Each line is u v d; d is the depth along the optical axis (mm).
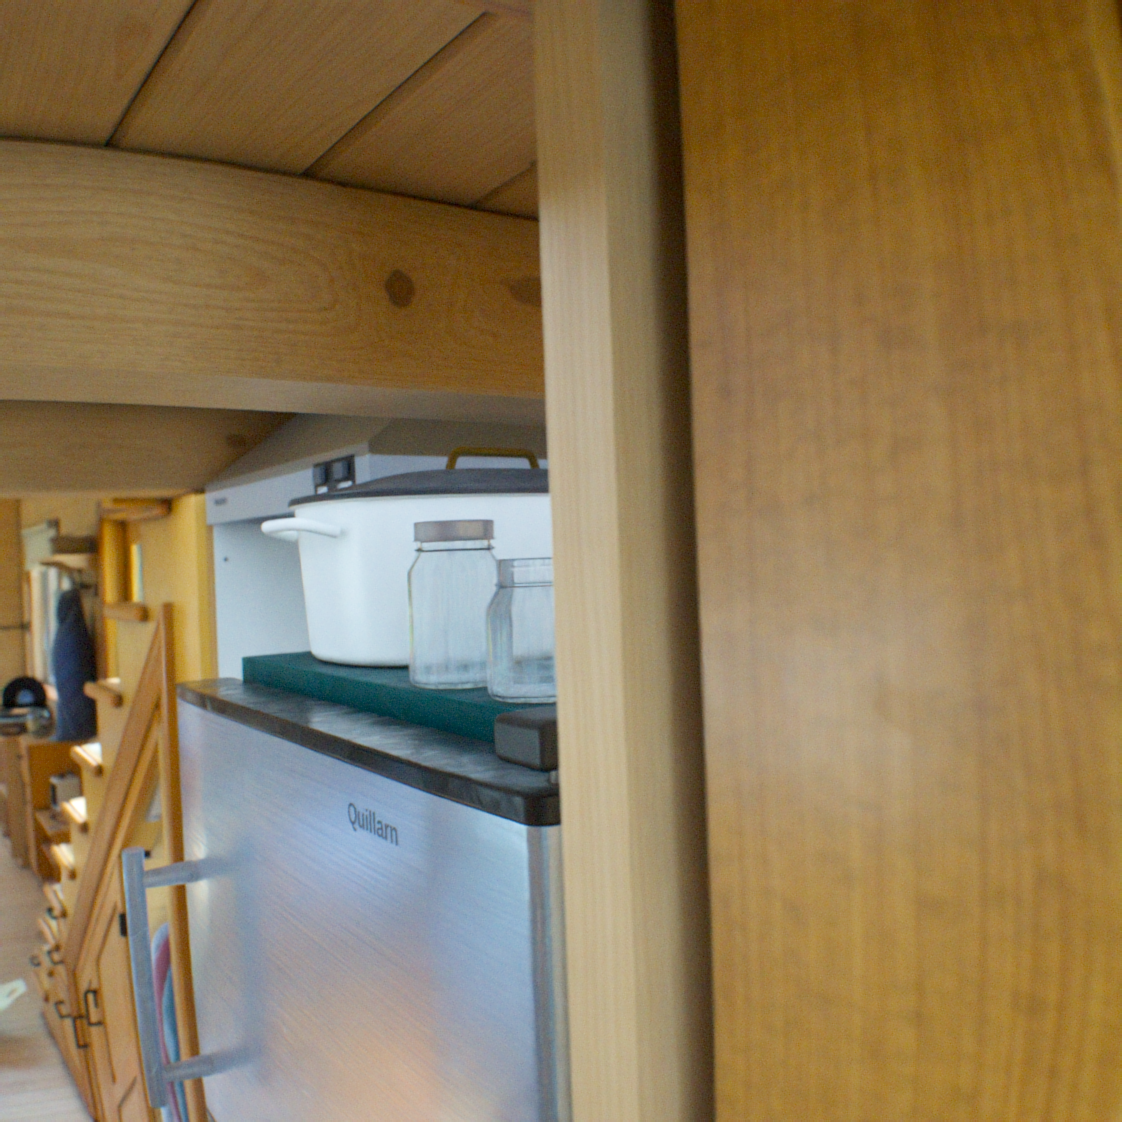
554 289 321
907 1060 236
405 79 547
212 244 640
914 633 233
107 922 2395
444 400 777
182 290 629
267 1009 740
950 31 217
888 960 241
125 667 2062
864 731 246
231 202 647
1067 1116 199
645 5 308
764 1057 276
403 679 737
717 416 284
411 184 705
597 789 311
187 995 1726
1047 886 207
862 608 245
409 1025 540
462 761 521
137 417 1565
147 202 617
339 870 613
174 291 626
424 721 663
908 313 232
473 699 619
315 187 680
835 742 253
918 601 232
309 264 677
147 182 617
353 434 1169
